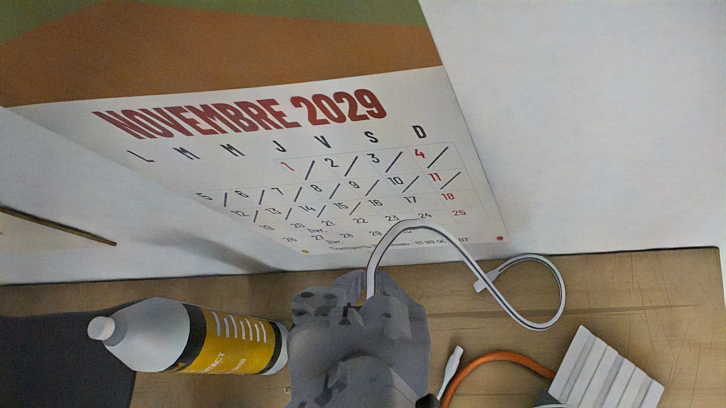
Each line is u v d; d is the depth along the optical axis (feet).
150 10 0.556
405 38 0.587
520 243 1.473
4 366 1.847
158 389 1.724
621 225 1.317
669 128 0.820
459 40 0.607
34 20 0.576
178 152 0.871
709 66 0.662
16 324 1.880
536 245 1.495
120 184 1.035
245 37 0.589
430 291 1.633
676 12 0.566
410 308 0.631
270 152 0.867
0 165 0.957
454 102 0.721
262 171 0.941
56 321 1.856
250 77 0.662
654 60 0.648
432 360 1.576
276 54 0.617
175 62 0.638
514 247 1.514
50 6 0.556
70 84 0.692
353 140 0.826
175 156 0.886
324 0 0.532
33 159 0.934
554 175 1.002
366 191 1.041
